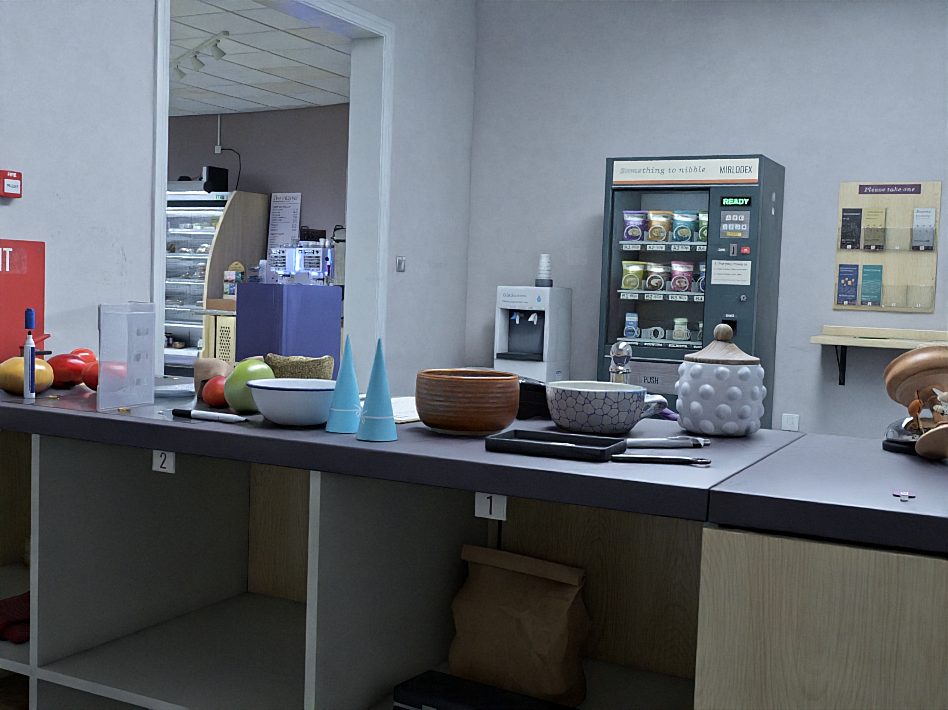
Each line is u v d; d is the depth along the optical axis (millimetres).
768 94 5926
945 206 5551
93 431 1702
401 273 6097
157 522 2033
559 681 1674
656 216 5856
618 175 5686
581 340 6475
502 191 6668
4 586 2254
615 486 1316
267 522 2251
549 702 1580
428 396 1624
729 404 1699
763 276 5540
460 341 6772
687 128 6135
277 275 11180
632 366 5700
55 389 2065
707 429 1711
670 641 1871
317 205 12080
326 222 11991
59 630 1840
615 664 1914
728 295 5453
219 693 1718
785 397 5952
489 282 6734
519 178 6614
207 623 2061
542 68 6516
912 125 5605
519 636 1700
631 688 1802
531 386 1851
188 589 2120
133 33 4218
